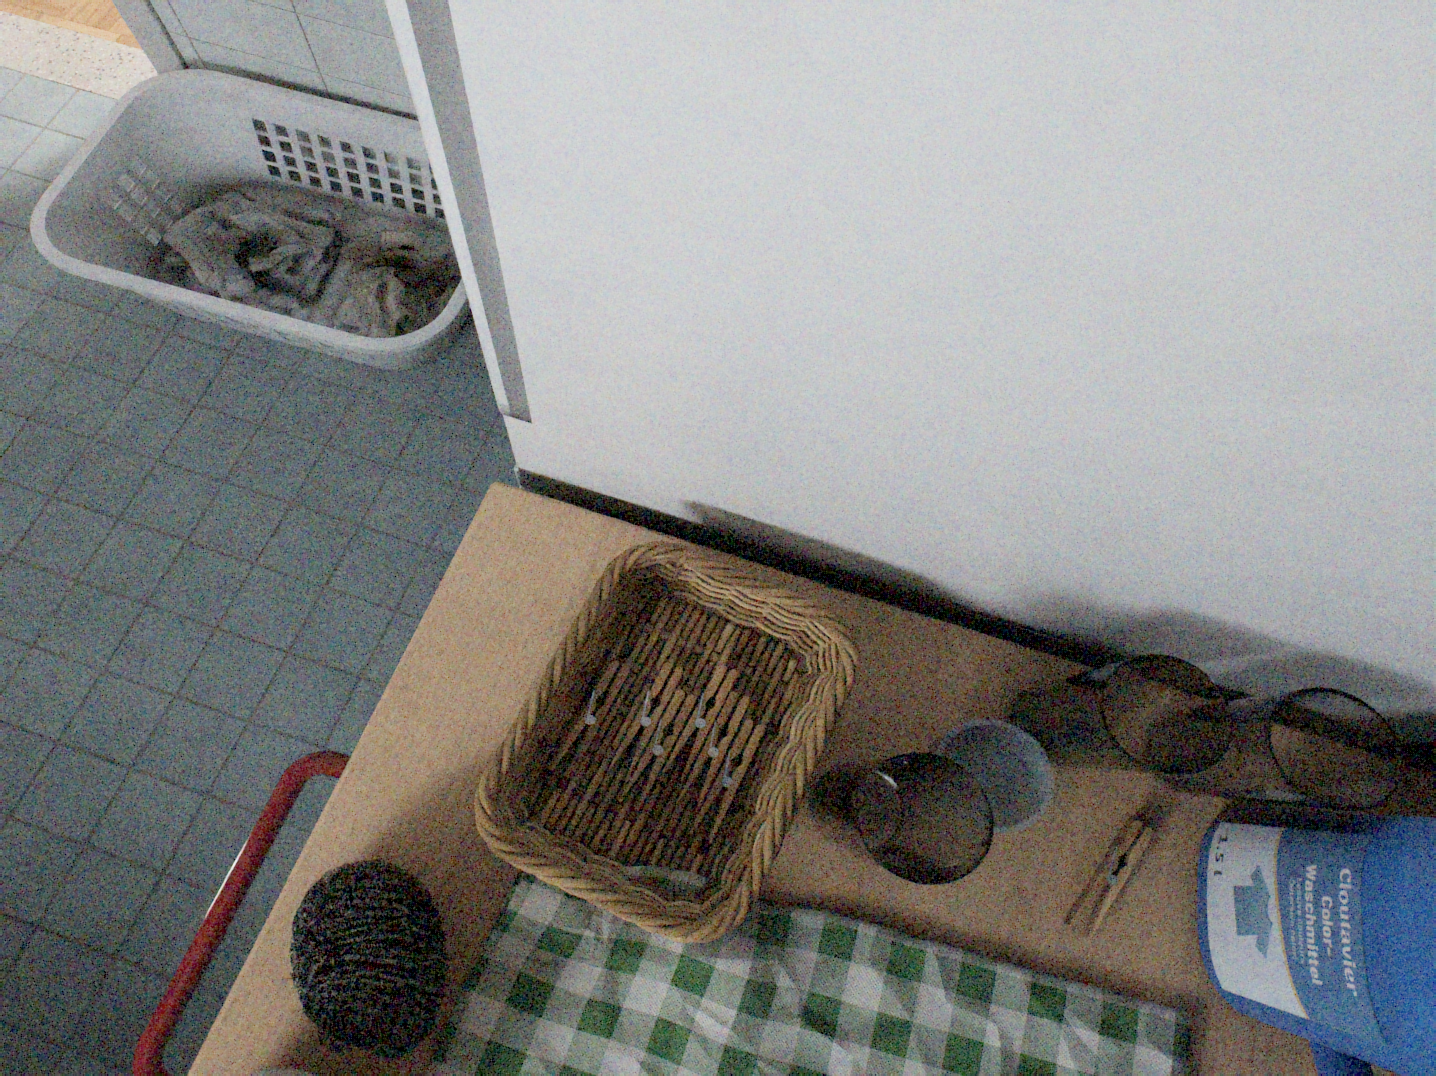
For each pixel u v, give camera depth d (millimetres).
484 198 392
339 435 1688
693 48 277
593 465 691
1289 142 243
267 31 1595
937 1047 596
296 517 1623
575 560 723
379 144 1712
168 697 1495
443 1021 597
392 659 1531
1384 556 436
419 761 660
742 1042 588
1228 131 245
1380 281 277
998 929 629
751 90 286
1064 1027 601
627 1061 587
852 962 612
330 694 1505
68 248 1580
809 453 539
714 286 400
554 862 578
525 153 353
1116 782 670
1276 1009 558
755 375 467
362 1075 584
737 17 261
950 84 260
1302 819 582
